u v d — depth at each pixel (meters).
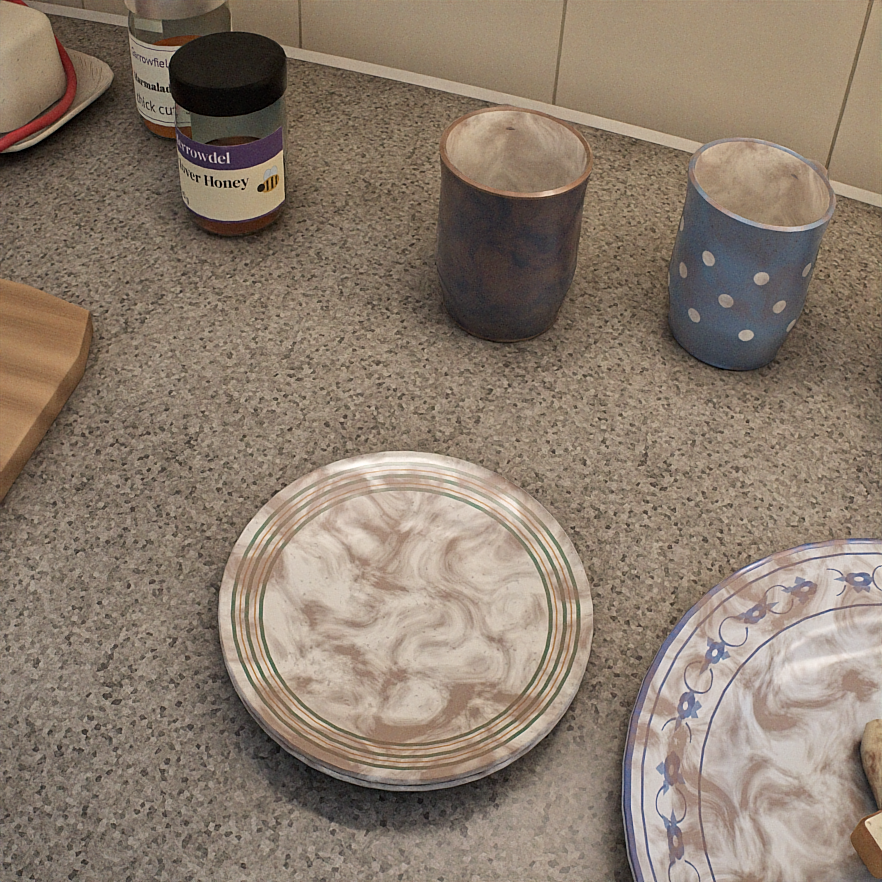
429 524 0.519
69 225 0.676
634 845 0.408
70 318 0.595
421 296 0.645
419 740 0.440
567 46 0.751
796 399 0.604
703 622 0.479
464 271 0.592
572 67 0.760
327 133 0.756
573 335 0.629
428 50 0.790
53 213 0.684
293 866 0.417
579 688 0.477
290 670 0.460
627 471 0.563
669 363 0.618
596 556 0.526
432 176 0.726
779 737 0.457
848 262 0.692
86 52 0.825
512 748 0.433
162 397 0.581
